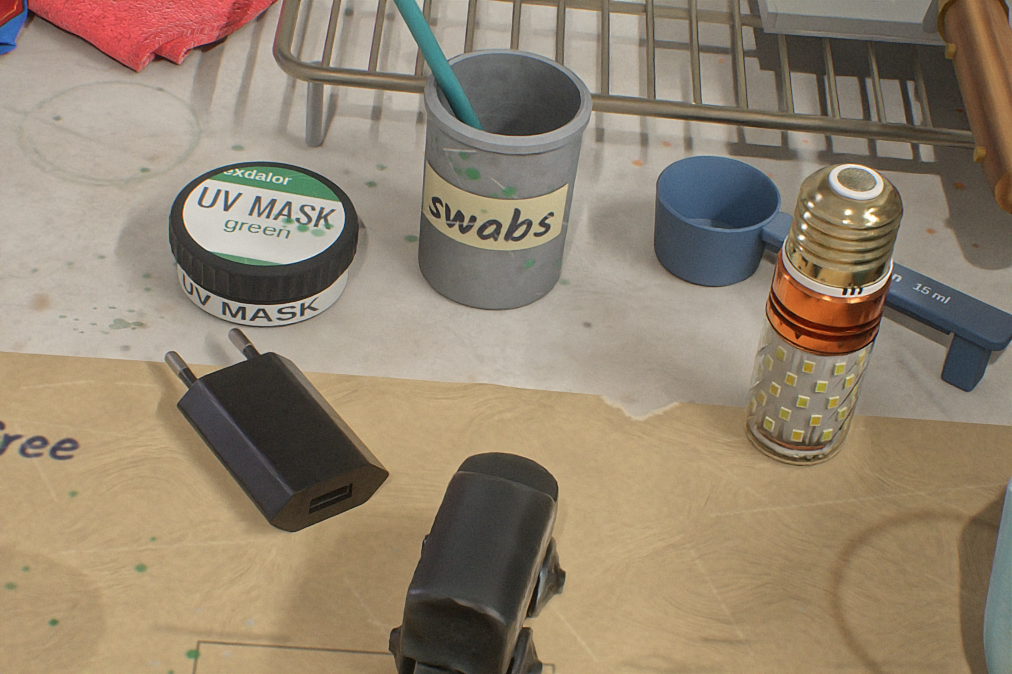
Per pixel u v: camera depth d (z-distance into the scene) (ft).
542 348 1.949
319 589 1.697
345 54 2.278
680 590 1.734
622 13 2.209
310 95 2.096
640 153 2.193
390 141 2.168
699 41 2.364
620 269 2.046
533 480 1.641
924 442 1.894
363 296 1.980
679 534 1.781
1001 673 1.555
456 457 1.824
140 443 1.802
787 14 2.154
